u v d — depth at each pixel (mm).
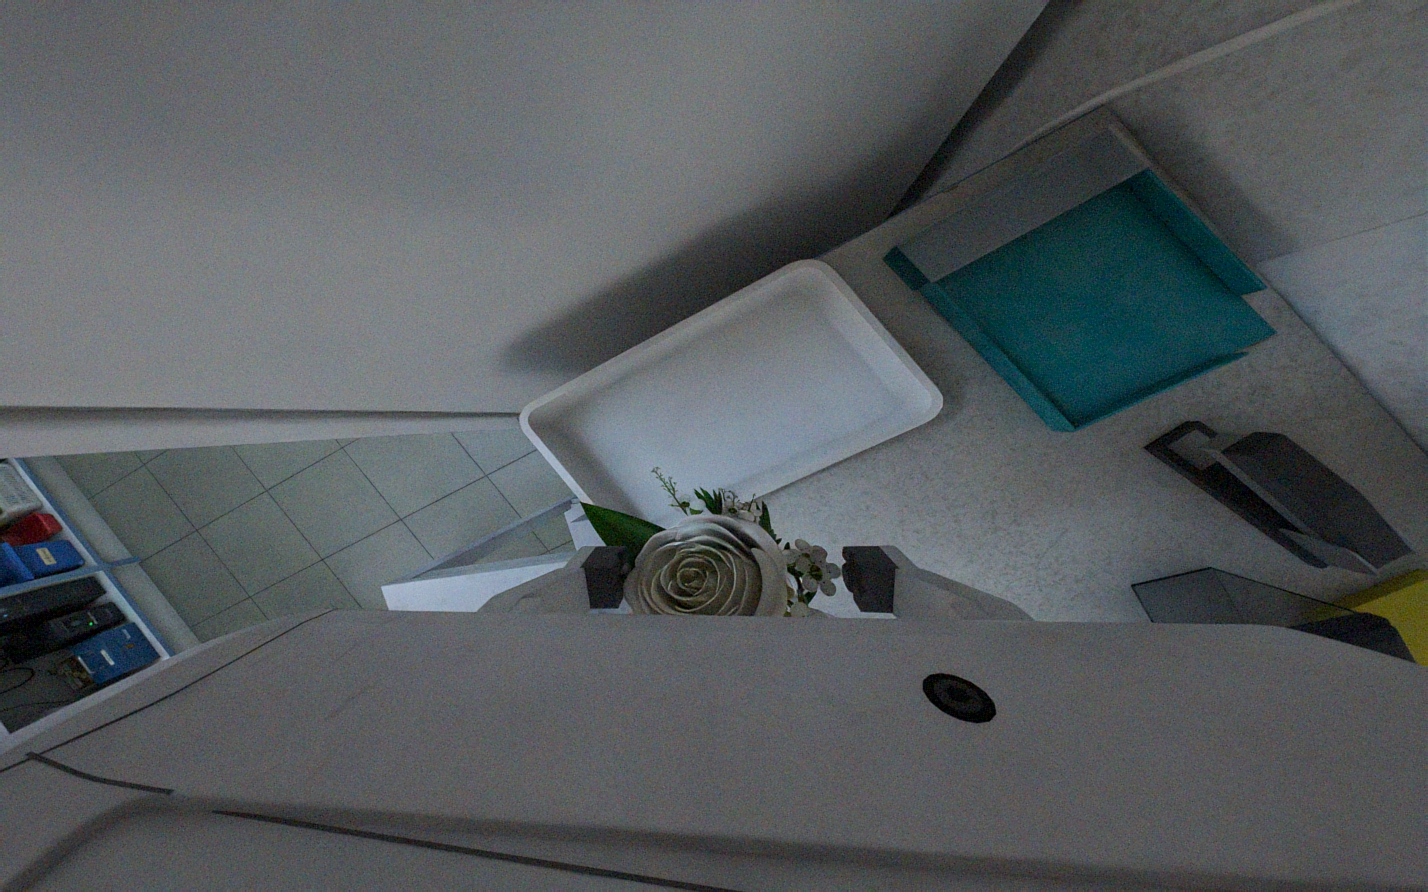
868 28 175
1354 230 218
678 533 128
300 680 62
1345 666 56
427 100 122
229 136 108
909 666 59
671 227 258
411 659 66
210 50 91
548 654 66
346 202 141
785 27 155
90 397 171
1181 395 270
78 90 88
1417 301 217
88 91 89
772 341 300
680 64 150
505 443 1314
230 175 117
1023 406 284
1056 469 285
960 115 295
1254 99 215
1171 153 257
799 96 196
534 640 69
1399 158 192
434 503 1368
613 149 174
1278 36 195
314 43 98
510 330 291
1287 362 261
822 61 181
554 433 319
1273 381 263
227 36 91
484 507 1343
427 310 222
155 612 1518
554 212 194
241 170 117
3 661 1401
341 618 79
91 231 114
